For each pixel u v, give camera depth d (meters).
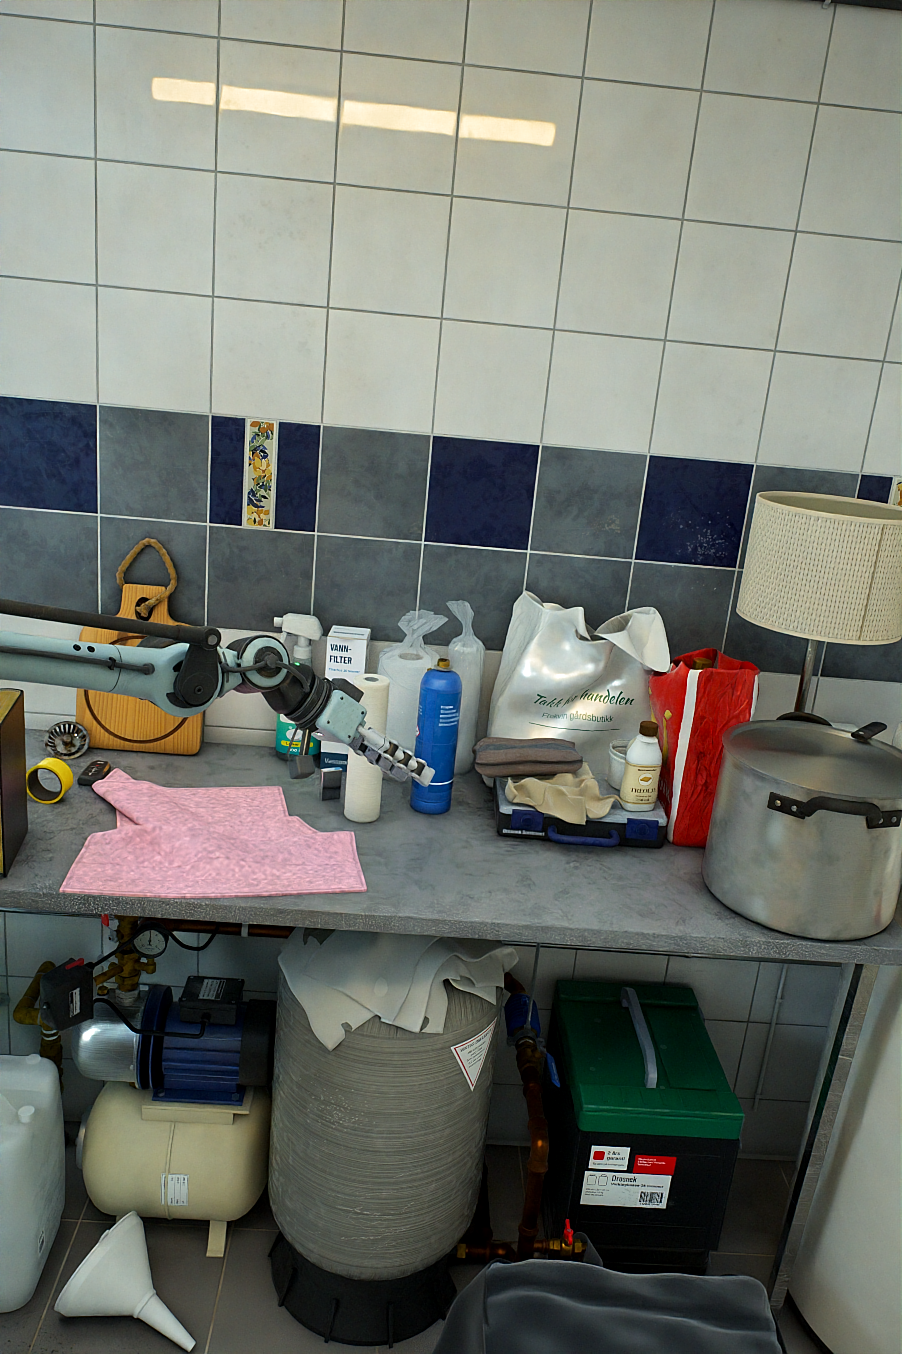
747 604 1.856
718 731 1.810
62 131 1.776
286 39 1.744
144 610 1.977
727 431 1.956
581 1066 2.027
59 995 1.840
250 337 1.884
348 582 2.023
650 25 1.752
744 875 1.619
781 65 1.775
